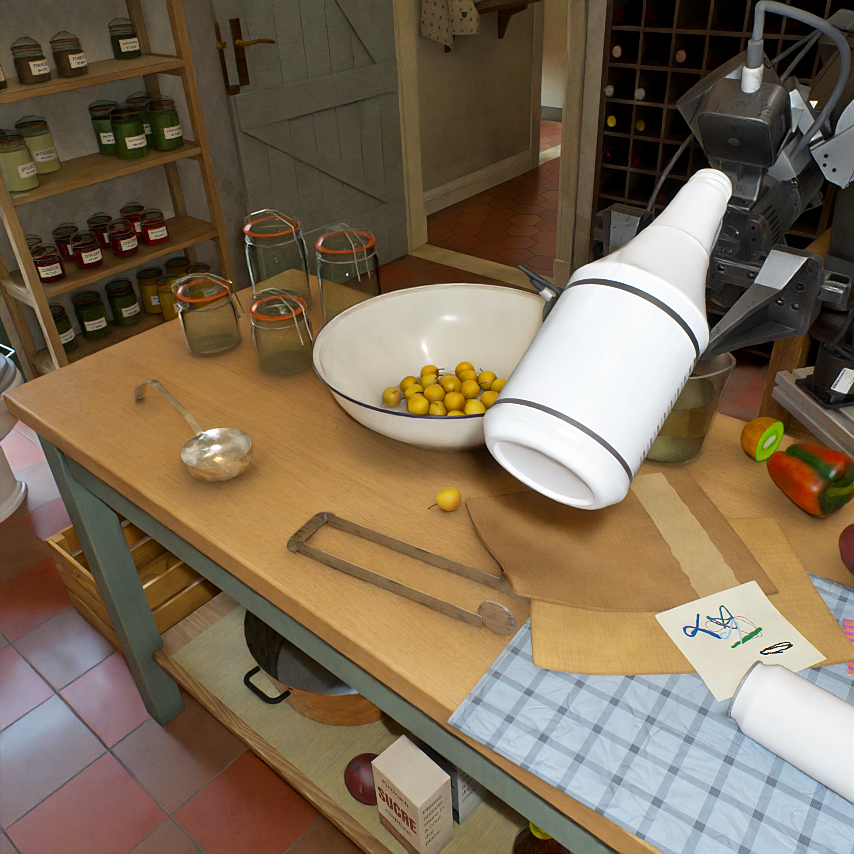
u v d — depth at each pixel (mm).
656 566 827
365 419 962
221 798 1501
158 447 1074
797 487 864
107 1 2613
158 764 1568
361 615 803
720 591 793
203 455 1033
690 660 730
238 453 1037
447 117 4062
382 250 3588
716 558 832
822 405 1000
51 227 2729
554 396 400
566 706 700
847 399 1002
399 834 1193
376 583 835
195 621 1610
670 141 2364
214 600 1657
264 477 1005
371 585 838
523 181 4580
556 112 5674
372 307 1165
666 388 416
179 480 1009
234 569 904
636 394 404
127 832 1455
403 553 875
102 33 2636
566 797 644
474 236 3887
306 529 903
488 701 708
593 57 2693
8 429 2066
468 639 770
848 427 961
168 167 2946
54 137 2634
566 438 391
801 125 518
